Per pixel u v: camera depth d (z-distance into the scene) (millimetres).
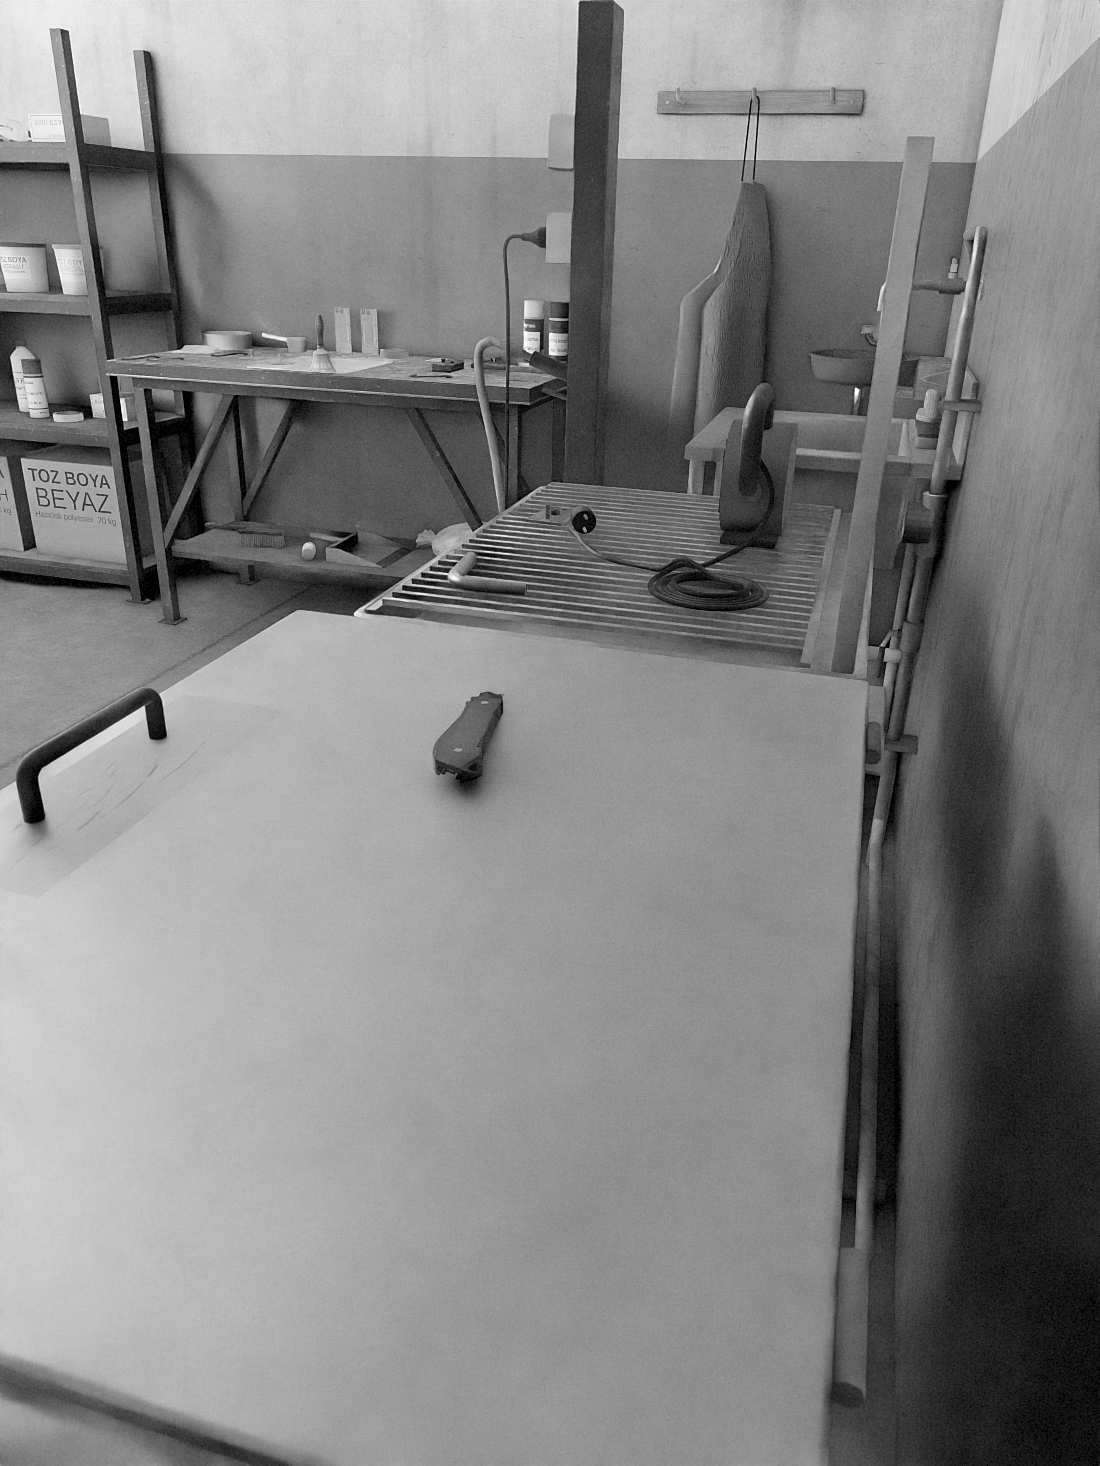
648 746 864
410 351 3728
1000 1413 787
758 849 722
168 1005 561
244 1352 389
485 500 3869
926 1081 1412
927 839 1812
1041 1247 741
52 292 3673
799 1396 380
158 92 3618
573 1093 511
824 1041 549
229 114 3581
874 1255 1471
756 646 1174
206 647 3528
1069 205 1273
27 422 3781
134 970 586
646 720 910
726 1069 529
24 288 3651
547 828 739
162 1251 426
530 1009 566
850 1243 1488
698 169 3255
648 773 820
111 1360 385
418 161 3472
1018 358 1534
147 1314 401
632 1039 547
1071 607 941
